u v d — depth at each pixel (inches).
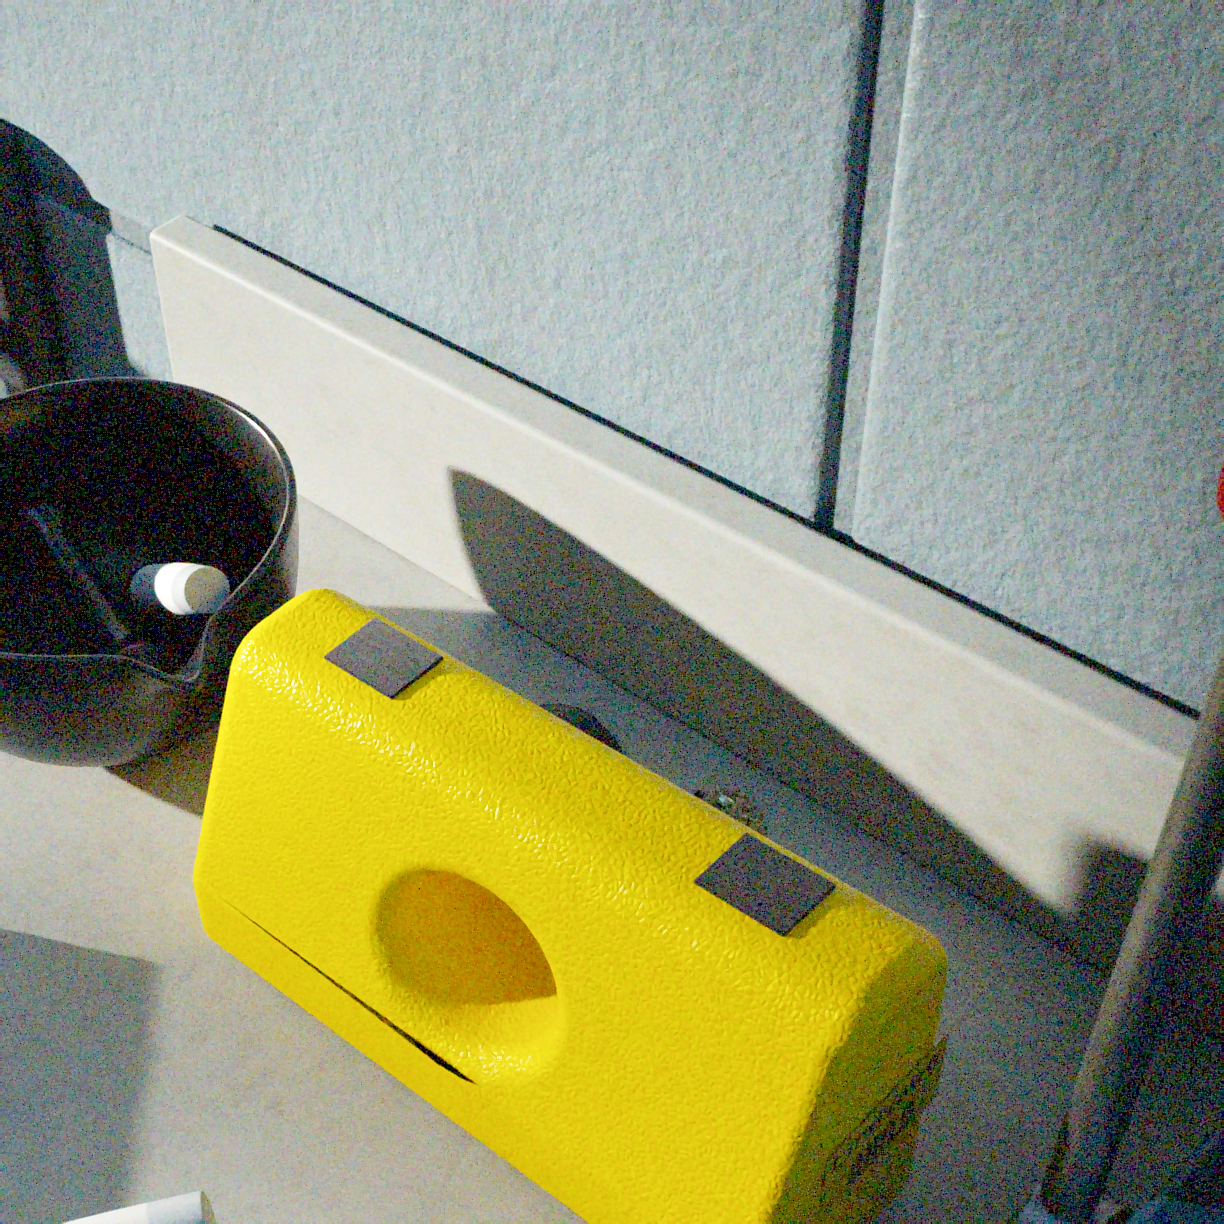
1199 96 17.71
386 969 22.18
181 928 25.35
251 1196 22.59
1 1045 24.45
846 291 21.91
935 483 22.36
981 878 23.87
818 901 19.04
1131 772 21.22
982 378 21.10
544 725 21.11
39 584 29.27
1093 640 21.89
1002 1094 22.34
